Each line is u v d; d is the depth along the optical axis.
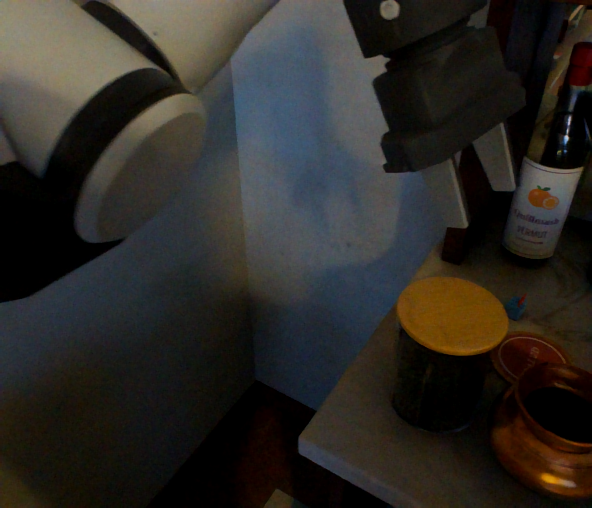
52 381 0.970
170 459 1.406
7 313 0.845
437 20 0.343
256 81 1.101
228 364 1.510
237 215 1.310
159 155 0.229
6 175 0.200
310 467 1.546
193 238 1.191
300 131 1.106
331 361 1.441
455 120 0.373
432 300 0.548
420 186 1.021
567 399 0.562
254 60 1.077
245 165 1.239
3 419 0.904
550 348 0.661
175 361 1.283
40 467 1.013
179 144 0.239
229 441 1.615
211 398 1.489
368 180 1.078
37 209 0.200
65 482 1.086
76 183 0.205
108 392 1.111
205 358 1.395
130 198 0.232
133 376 1.165
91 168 0.203
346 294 1.279
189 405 1.401
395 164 0.391
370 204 1.106
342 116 1.034
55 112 0.205
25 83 0.206
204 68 0.285
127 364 1.135
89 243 0.242
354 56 0.958
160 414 1.300
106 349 1.065
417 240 1.089
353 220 1.151
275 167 1.193
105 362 1.074
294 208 1.226
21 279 0.216
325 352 1.435
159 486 1.402
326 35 0.966
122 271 1.034
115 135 0.203
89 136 0.203
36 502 1.033
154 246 1.089
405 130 0.390
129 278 1.057
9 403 0.904
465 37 0.363
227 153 1.198
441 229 1.045
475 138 0.384
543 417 0.570
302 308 1.393
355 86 0.987
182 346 1.288
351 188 1.111
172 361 1.272
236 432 1.639
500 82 0.393
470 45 0.371
